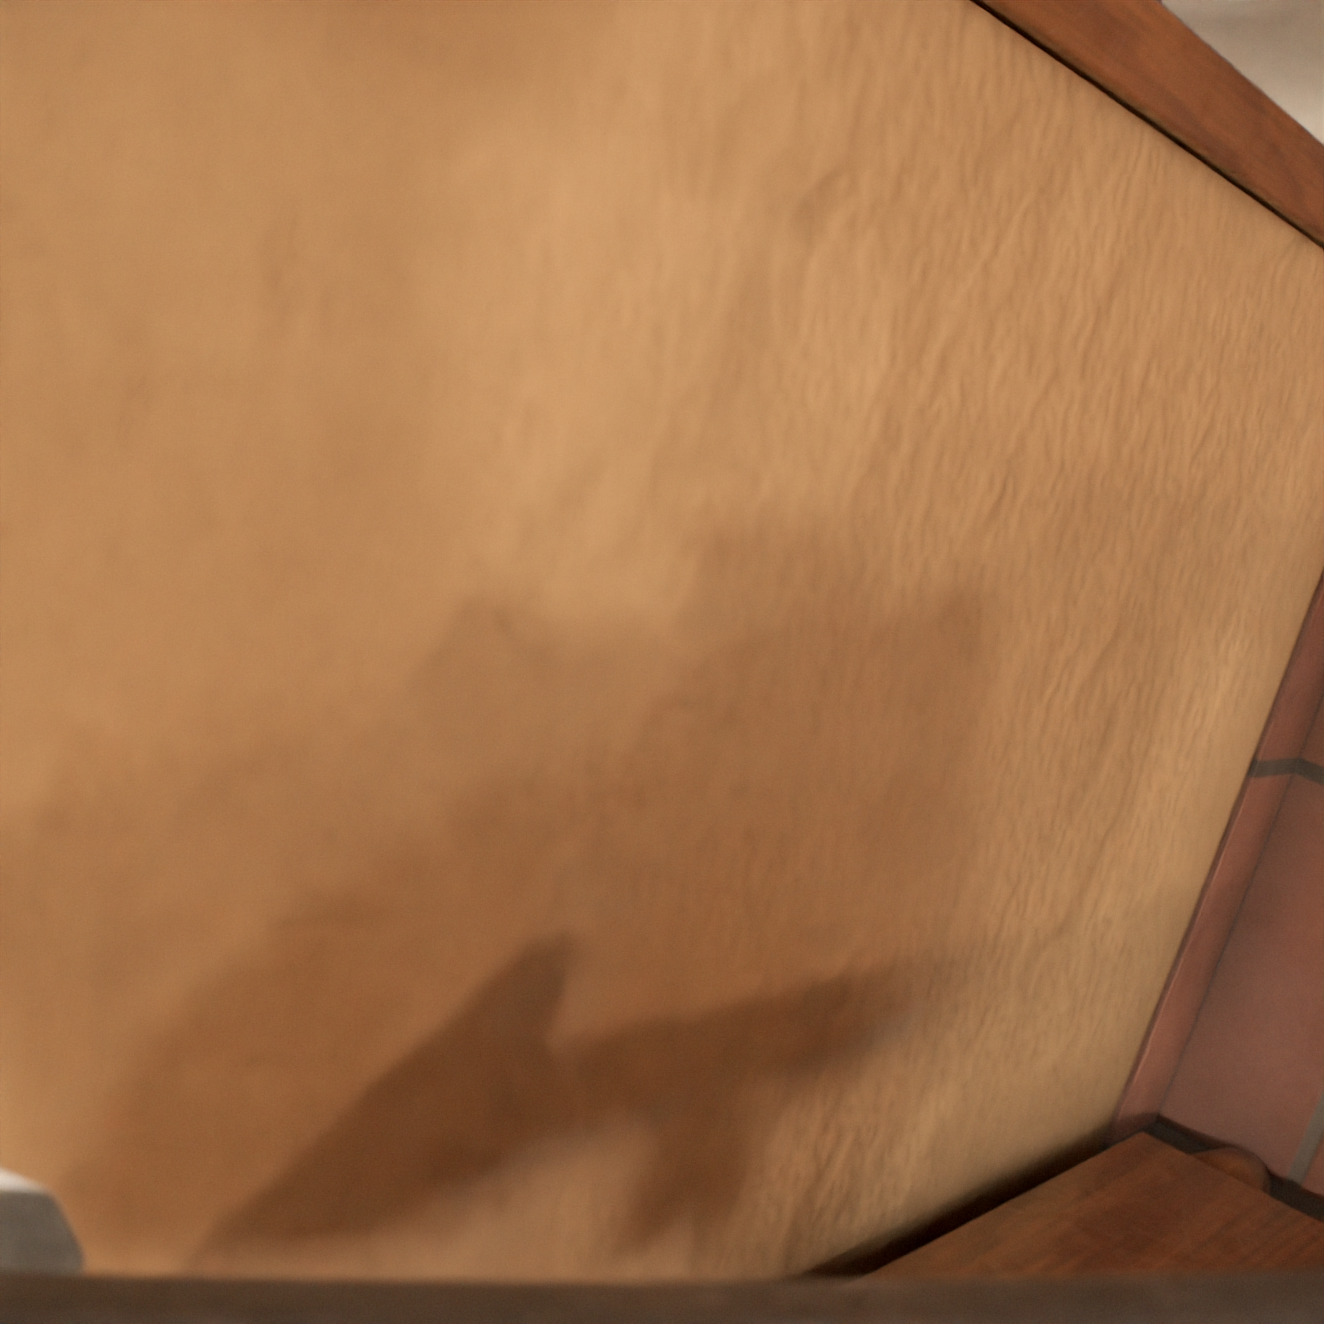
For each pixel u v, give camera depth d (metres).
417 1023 0.481
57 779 0.360
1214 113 0.645
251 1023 0.430
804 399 0.520
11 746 0.349
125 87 0.318
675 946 0.570
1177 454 0.747
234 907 0.412
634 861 0.535
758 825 0.584
